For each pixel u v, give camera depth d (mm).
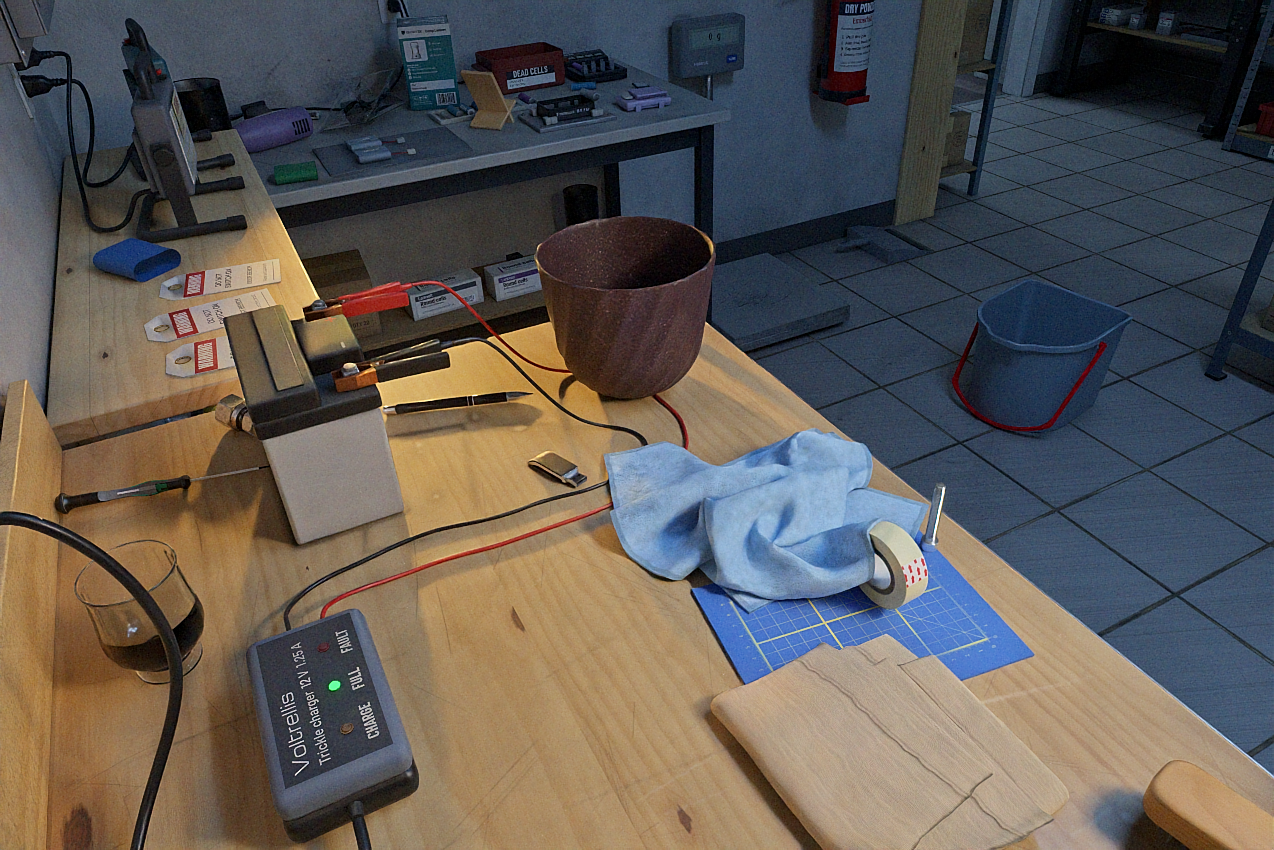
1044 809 473
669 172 2845
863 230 3318
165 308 1012
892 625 586
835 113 3031
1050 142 4145
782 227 3168
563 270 832
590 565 646
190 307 1009
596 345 758
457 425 799
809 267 3126
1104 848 461
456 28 2331
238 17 2095
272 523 696
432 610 615
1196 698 1601
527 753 519
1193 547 1918
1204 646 1697
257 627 607
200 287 1051
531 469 742
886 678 535
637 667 568
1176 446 2213
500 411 816
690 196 2927
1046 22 4576
